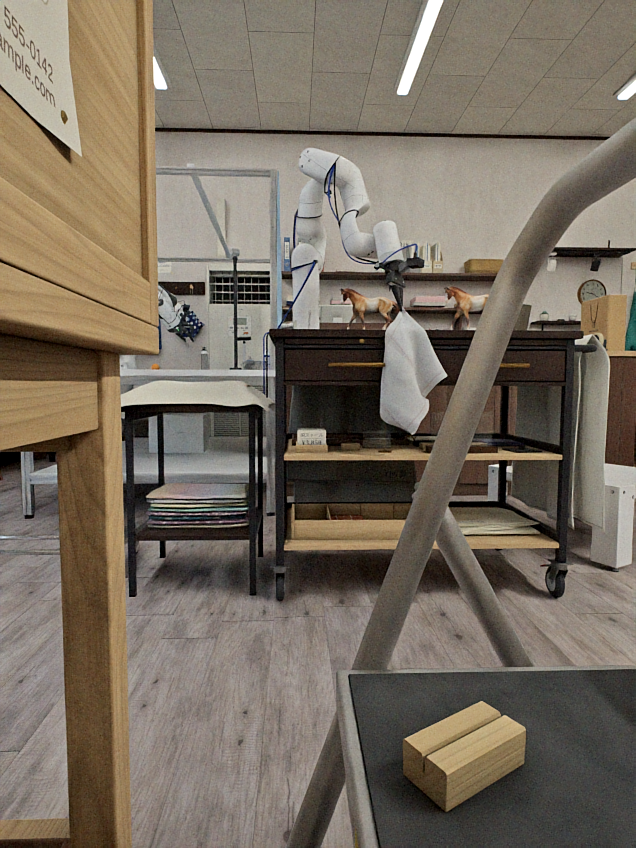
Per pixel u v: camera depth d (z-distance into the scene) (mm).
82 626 484
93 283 364
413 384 1530
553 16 3484
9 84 270
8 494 3303
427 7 3344
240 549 2207
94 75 387
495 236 5202
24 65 284
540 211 338
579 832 239
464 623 1525
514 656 418
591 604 1660
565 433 1639
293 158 5077
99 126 397
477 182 5156
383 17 3498
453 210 5168
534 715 324
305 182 5098
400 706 333
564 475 1649
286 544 1643
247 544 2277
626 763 283
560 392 1793
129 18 468
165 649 1370
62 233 316
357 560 2072
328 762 392
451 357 1608
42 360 366
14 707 1121
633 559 2094
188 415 3510
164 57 3931
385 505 1934
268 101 4535
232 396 1689
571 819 247
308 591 1759
